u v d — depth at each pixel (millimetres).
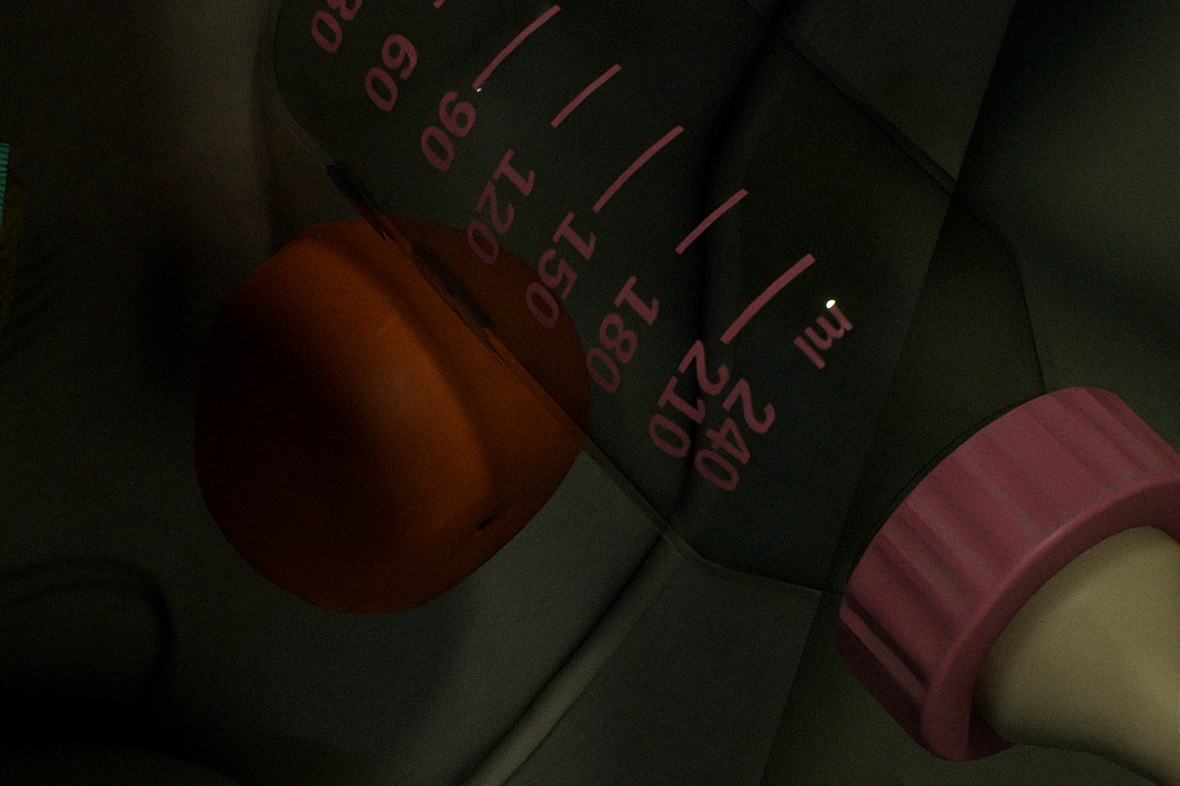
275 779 599
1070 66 601
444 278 436
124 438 502
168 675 554
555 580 614
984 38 582
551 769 664
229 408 462
